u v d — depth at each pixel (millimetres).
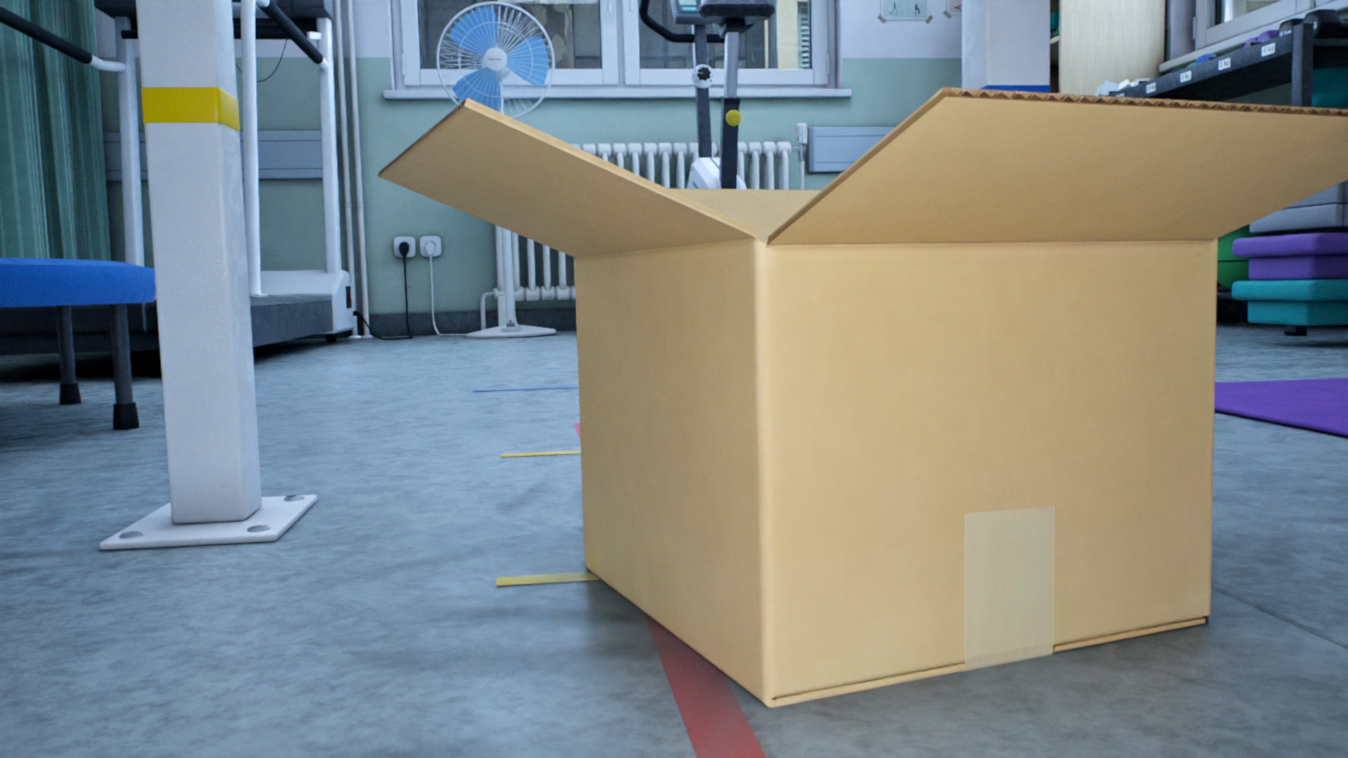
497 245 4196
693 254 491
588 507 663
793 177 4440
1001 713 438
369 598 625
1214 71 3125
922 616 474
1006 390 482
